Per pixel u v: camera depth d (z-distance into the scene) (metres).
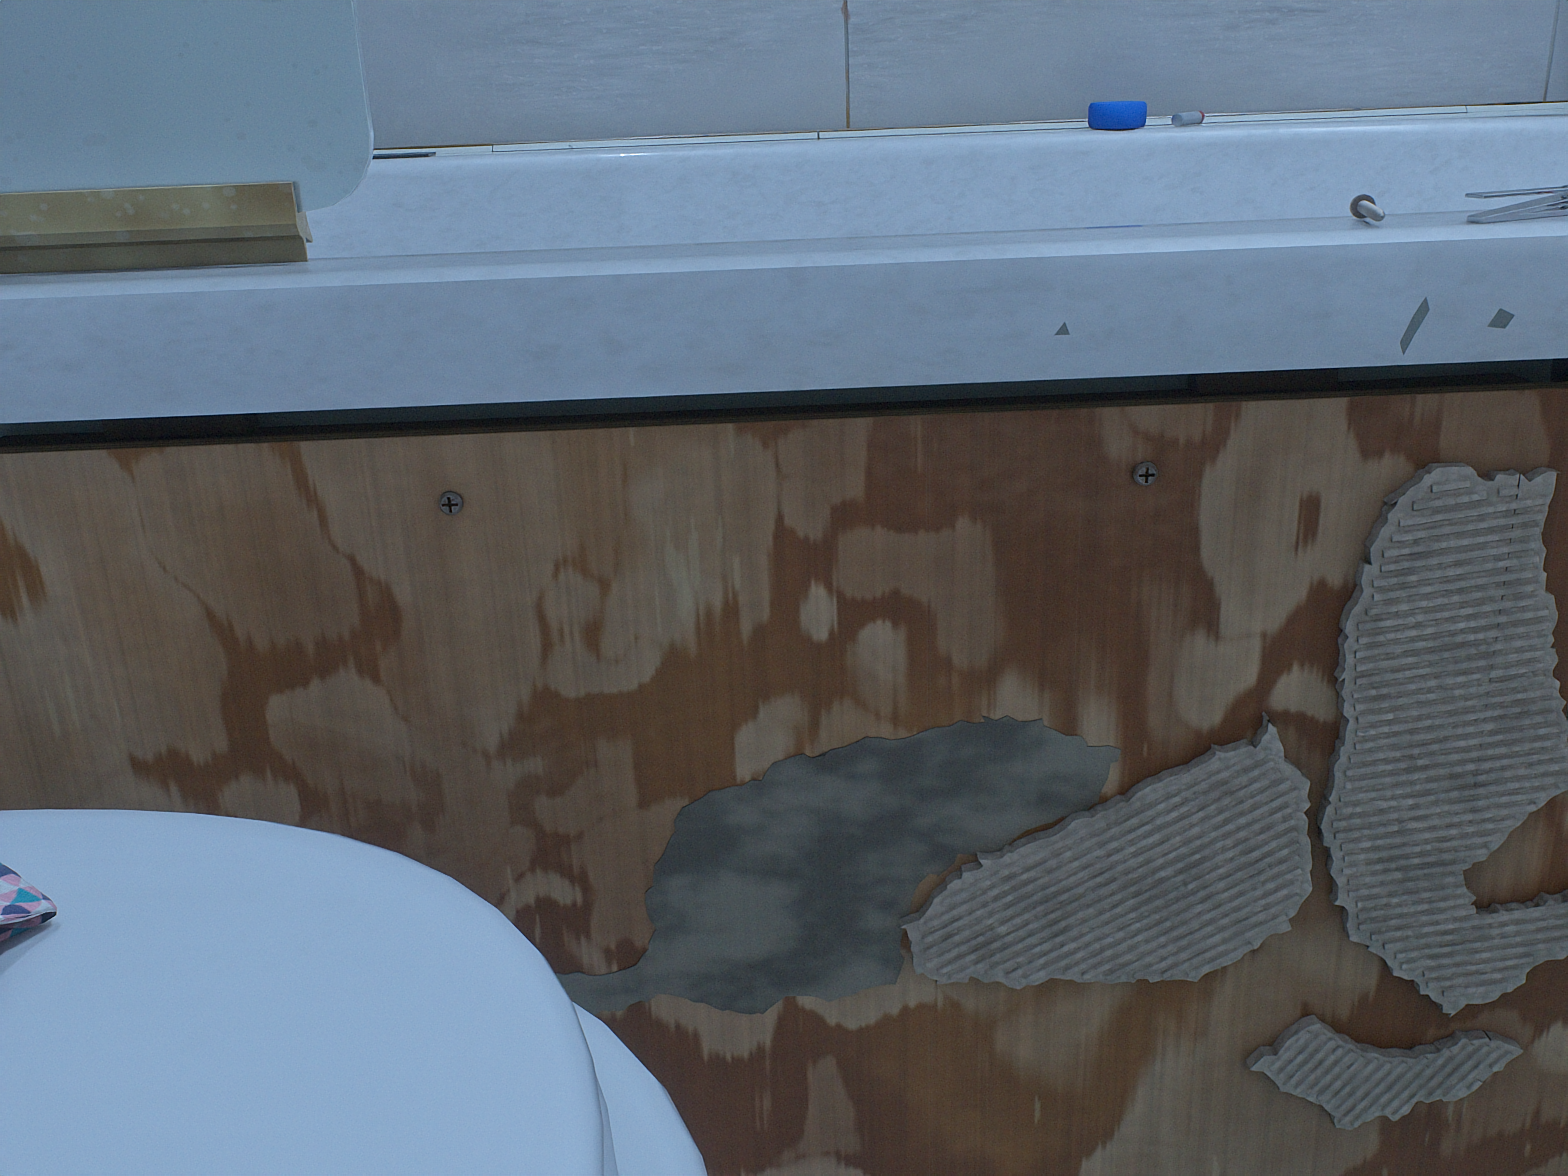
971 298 0.531
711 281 0.528
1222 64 1.213
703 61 1.202
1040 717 0.613
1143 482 0.573
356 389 0.538
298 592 0.585
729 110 1.217
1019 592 0.592
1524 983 0.668
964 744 0.616
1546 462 0.578
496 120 1.215
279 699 0.601
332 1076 0.298
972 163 1.177
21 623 0.587
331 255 1.175
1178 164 1.173
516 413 0.610
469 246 1.183
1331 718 0.616
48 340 0.529
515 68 1.201
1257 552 0.589
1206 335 0.538
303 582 0.583
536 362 0.536
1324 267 0.530
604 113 1.215
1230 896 0.639
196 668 0.596
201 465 0.565
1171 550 0.587
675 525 0.578
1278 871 0.635
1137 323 0.536
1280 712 0.615
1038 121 1.224
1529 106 1.227
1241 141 1.167
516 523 0.577
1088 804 0.628
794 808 0.625
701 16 1.190
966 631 0.598
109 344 0.530
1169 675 0.607
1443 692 0.604
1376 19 1.203
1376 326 0.538
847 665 0.602
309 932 0.348
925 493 0.576
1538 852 0.643
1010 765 0.620
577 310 0.529
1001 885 0.633
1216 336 0.538
